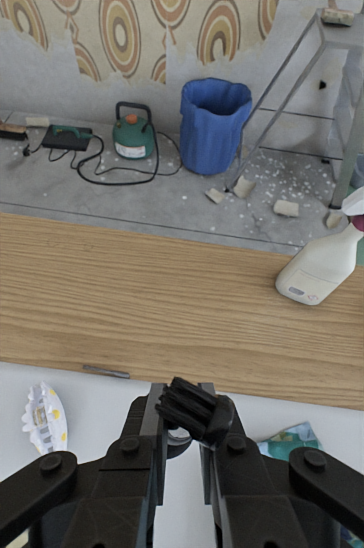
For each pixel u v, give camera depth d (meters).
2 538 0.053
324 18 1.121
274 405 0.451
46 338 0.479
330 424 0.443
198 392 0.063
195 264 0.570
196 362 0.476
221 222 1.604
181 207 1.639
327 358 0.494
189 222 1.589
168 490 0.389
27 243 0.568
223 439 0.059
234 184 1.758
